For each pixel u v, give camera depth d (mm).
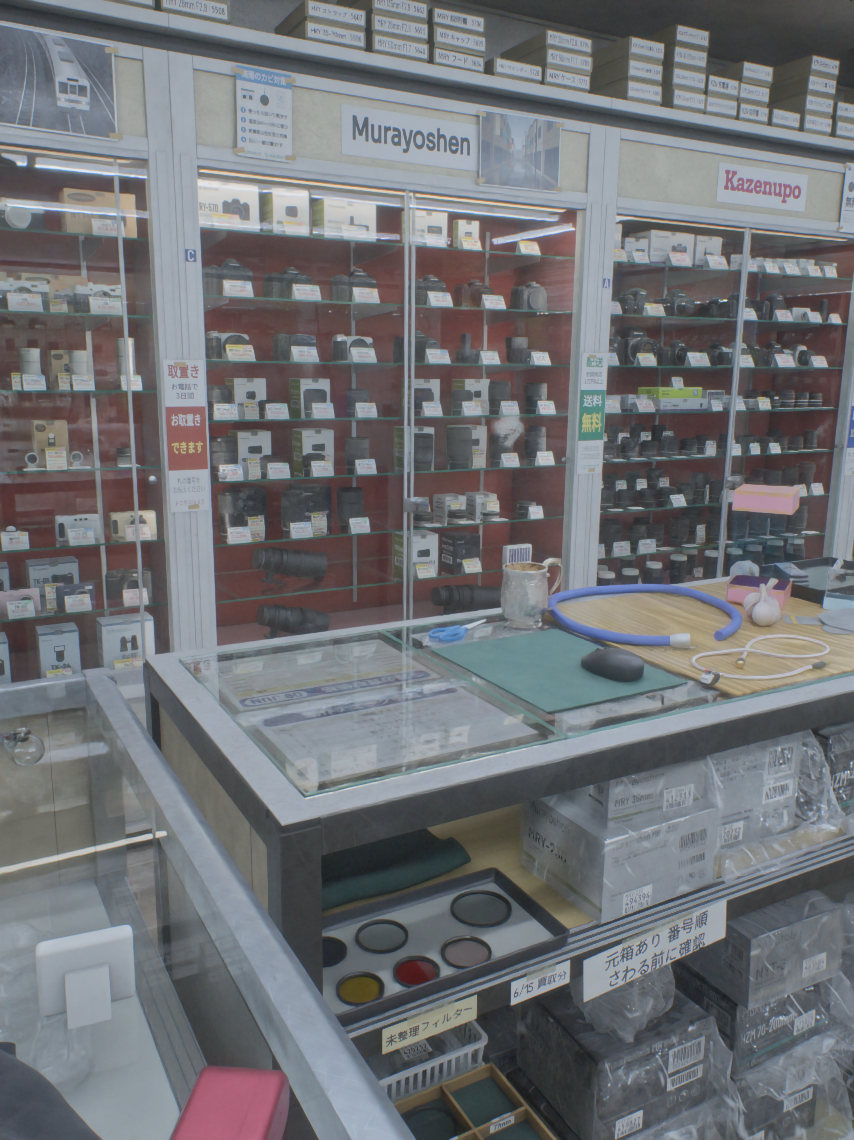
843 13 3184
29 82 2154
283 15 2842
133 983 659
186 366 2445
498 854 1362
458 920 1189
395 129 2609
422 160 2666
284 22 2555
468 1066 1402
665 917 1220
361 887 1231
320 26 2443
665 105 3056
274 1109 520
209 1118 510
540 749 1088
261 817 954
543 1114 1426
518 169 2809
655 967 1211
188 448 2489
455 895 1246
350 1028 1010
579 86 2843
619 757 1108
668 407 3396
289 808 937
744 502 1690
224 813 1123
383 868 1299
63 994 641
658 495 3547
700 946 1247
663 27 3317
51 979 636
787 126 3291
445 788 991
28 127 2169
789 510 1657
